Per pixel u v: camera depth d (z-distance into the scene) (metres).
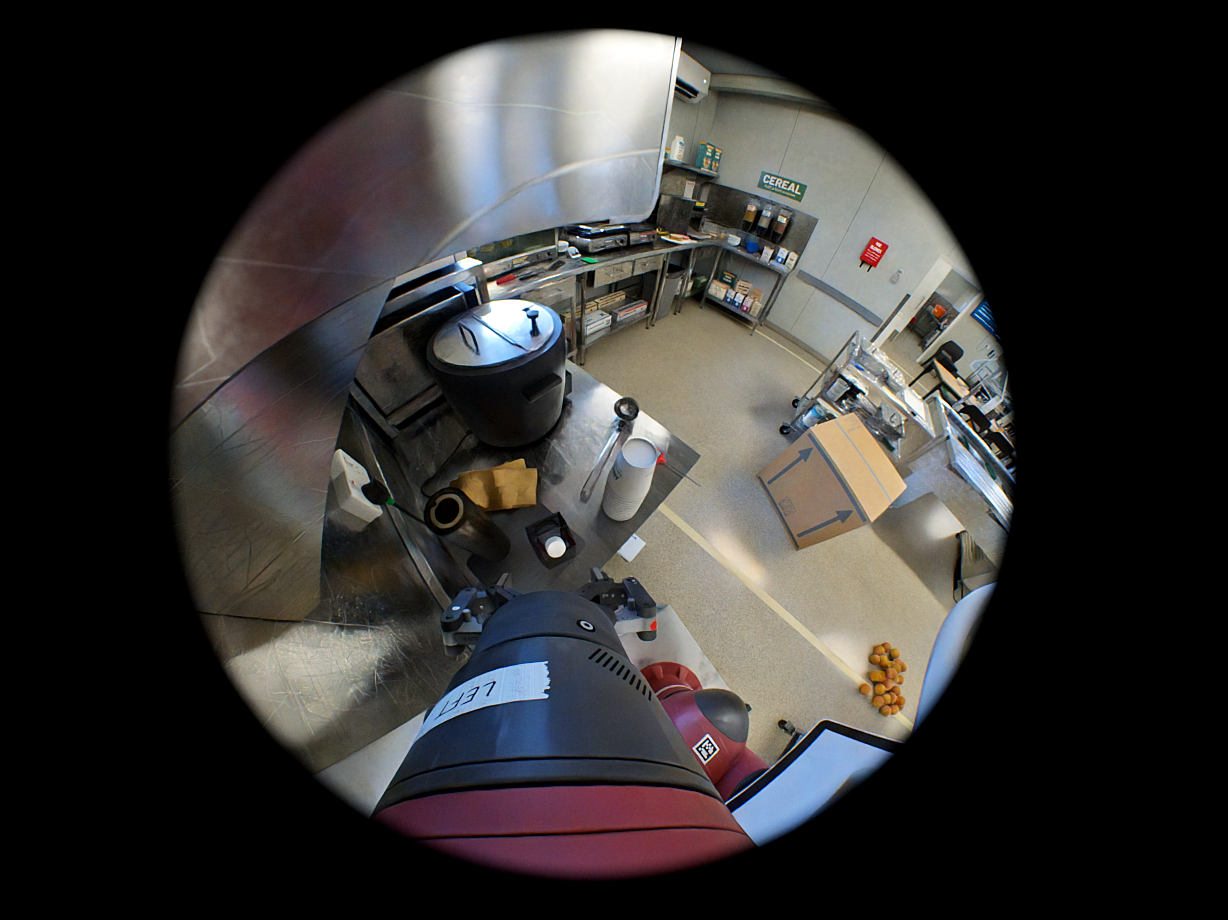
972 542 1.148
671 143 1.647
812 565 1.358
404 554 0.377
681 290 2.604
